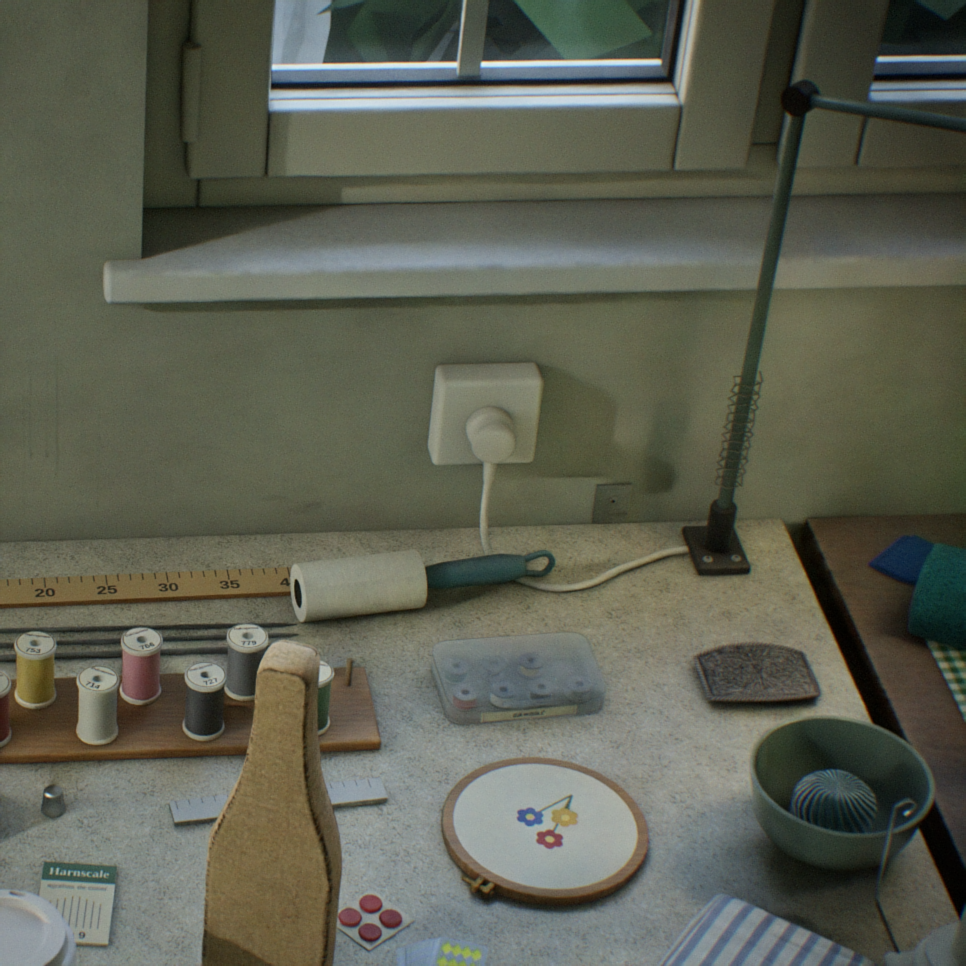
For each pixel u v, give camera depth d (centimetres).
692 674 218.3
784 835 197.1
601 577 226.6
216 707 206.8
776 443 231.1
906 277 219.7
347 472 228.4
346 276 214.4
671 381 226.1
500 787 205.5
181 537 230.1
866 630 223.6
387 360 222.0
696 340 223.9
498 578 223.4
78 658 217.0
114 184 209.6
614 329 222.4
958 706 216.4
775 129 221.3
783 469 232.8
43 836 200.7
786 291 221.8
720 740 212.1
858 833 199.1
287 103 214.2
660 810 205.5
